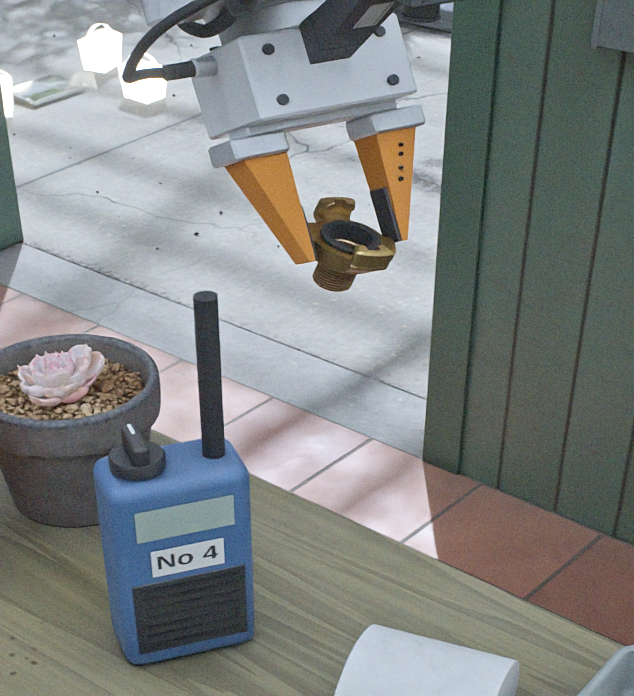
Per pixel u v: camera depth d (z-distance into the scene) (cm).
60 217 301.2
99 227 296.6
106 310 266.8
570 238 183.2
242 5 63.6
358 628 65.2
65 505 70.7
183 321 262.5
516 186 184.5
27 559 70.0
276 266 279.7
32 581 68.6
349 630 65.1
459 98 182.1
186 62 69.3
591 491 203.7
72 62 383.1
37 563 69.8
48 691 62.3
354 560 69.3
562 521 208.9
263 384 243.3
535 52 172.3
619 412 192.8
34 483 69.9
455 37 177.7
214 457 58.3
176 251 286.3
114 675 63.0
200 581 60.6
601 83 168.7
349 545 70.3
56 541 71.2
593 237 180.9
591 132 173.1
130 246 288.8
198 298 53.7
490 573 199.4
